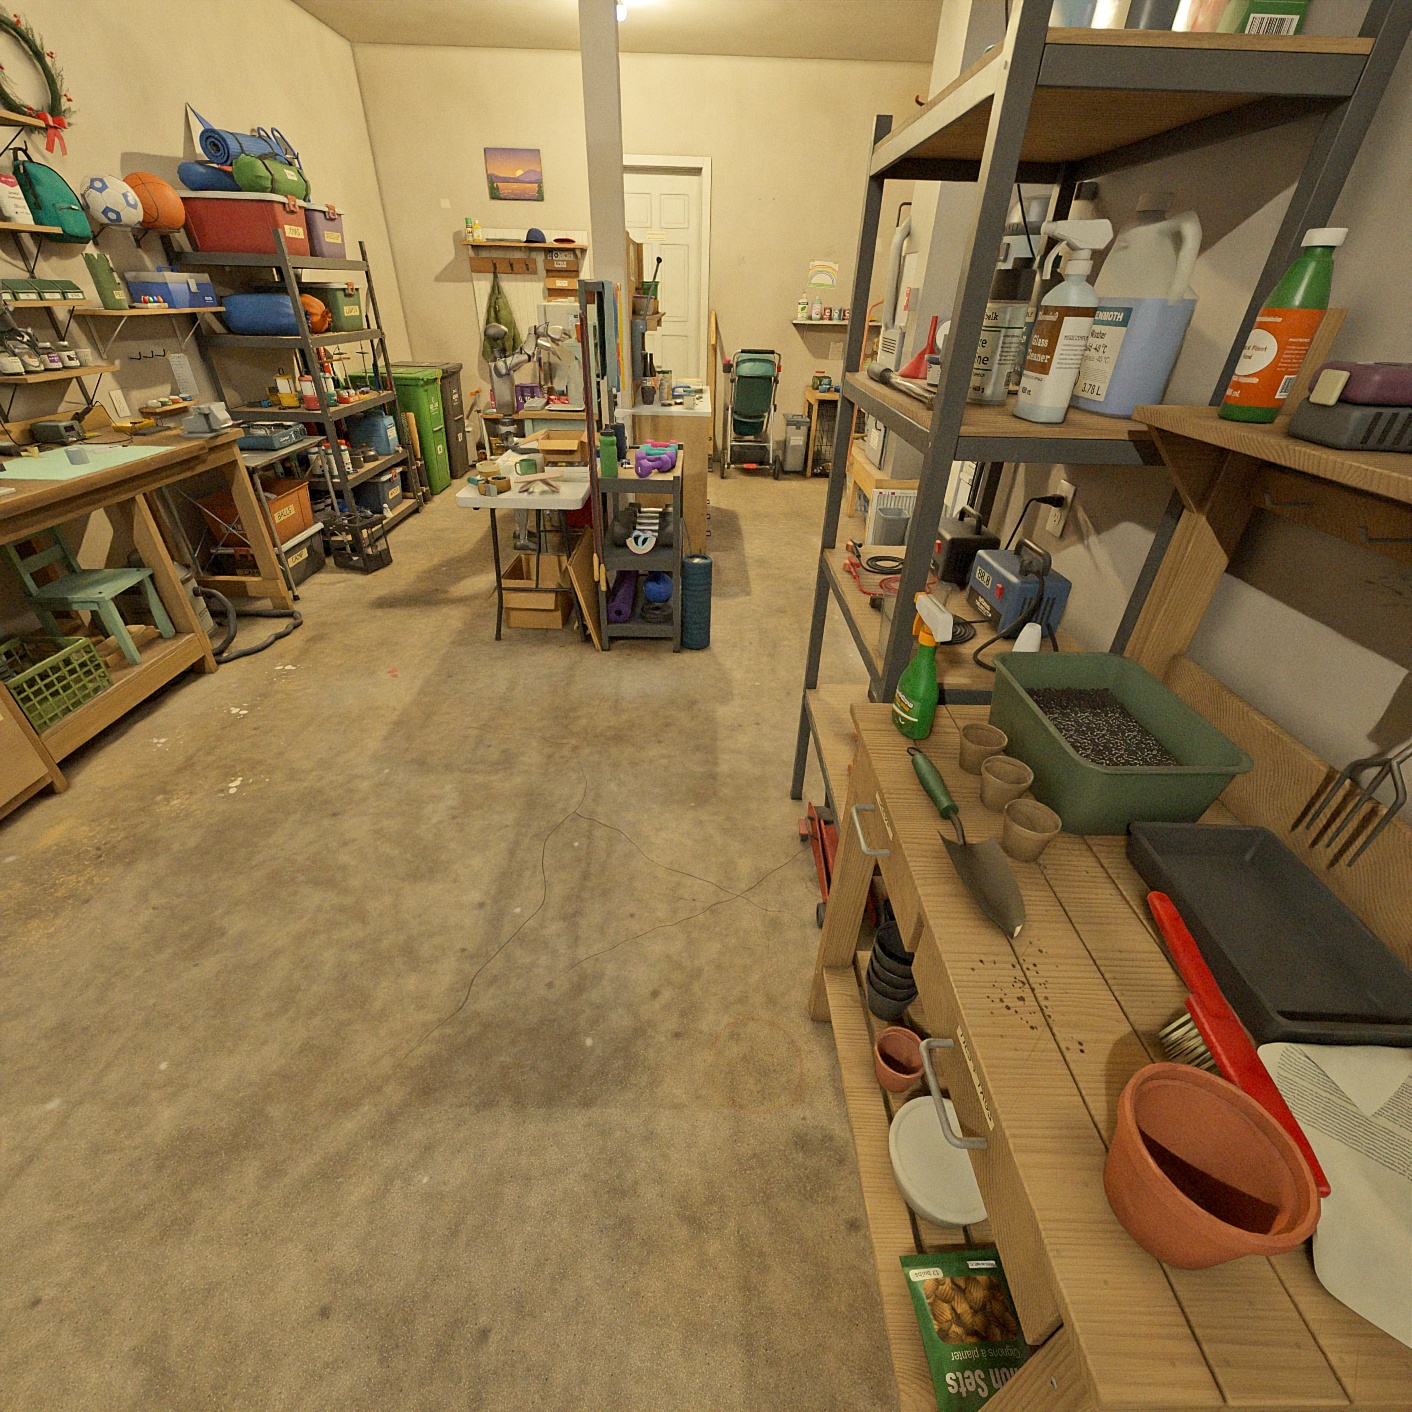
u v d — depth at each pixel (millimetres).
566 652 3189
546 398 3962
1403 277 763
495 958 1734
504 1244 1218
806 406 6482
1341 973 714
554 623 3391
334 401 3961
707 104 5311
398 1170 1315
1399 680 760
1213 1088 514
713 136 5418
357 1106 1415
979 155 1333
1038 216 3340
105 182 2817
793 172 5548
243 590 3399
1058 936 750
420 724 2641
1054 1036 650
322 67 4733
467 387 6428
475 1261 1196
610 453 2760
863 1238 1239
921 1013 1396
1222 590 1018
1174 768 810
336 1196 1275
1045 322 955
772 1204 1281
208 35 3643
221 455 2961
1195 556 965
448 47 5120
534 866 2011
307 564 3877
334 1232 1227
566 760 2464
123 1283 1158
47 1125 1369
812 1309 1151
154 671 2614
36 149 2714
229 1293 1150
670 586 3352
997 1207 610
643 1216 1260
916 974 838
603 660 3129
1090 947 738
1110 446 972
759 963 1740
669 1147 1362
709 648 3260
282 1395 1047
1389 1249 507
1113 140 1177
